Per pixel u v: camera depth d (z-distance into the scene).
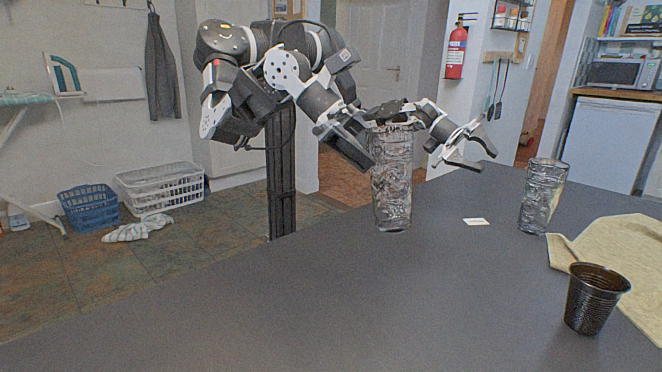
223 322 0.496
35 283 1.792
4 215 2.278
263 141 3.099
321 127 0.471
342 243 0.706
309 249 0.682
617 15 3.080
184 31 2.610
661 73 3.027
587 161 3.070
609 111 2.881
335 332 0.484
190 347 0.453
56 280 1.820
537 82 5.348
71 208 2.178
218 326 0.488
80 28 2.292
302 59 0.531
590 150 3.036
